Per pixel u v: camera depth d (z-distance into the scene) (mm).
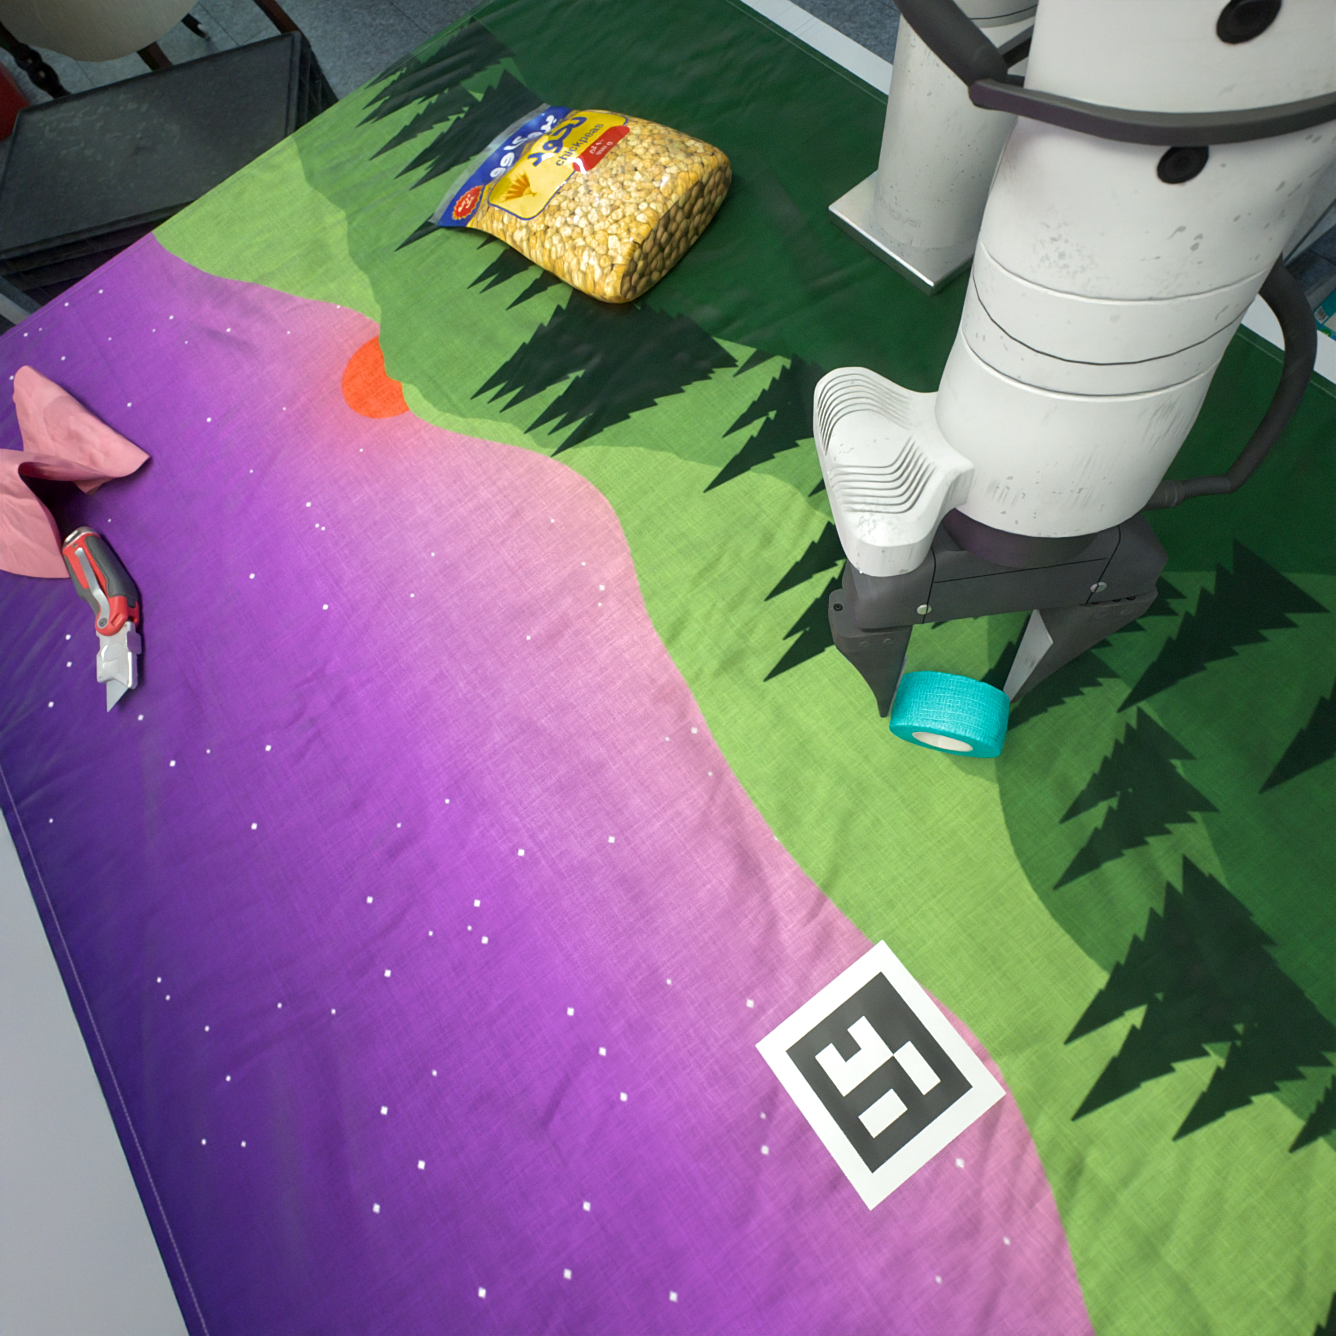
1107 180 140
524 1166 377
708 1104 372
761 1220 353
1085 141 137
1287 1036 342
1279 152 129
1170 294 155
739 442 492
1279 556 411
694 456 495
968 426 208
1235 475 247
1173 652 404
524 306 562
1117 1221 331
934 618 288
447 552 503
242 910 446
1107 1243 329
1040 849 384
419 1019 408
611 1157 372
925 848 393
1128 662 406
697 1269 351
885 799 405
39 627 541
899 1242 341
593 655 461
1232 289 156
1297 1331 310
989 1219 339
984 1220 339
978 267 185
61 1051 420
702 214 533
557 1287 358
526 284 569
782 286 528
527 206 529
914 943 380
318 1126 399
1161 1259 324
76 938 458
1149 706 397
